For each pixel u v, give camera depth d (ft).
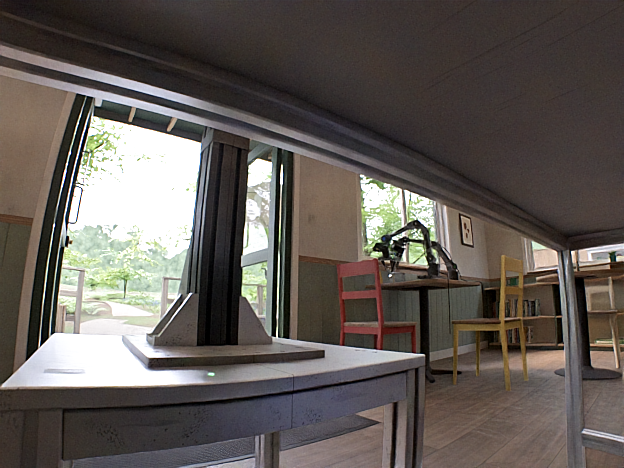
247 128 0.805
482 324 6.488
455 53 0.634
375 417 4.835
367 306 8.964
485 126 0.913
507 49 0.596
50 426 0.577
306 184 8.452
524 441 3.308
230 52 0.664
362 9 0.543
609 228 1.996
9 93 4.734
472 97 0.782
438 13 0.533
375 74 0.732
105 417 0.653
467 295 12.412
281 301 7.609
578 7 0.469
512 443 3.305
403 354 1.399
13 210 4.603
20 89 4.849
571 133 0.883
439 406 5.194
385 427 1.316
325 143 0.869
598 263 10.222
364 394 1.129
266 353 1.214
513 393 5.474
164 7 0.527
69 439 0.598
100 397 0.652
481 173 1.253
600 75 0.622
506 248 13.418
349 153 0.923
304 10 0.552
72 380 0.672
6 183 4.581
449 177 1.220
